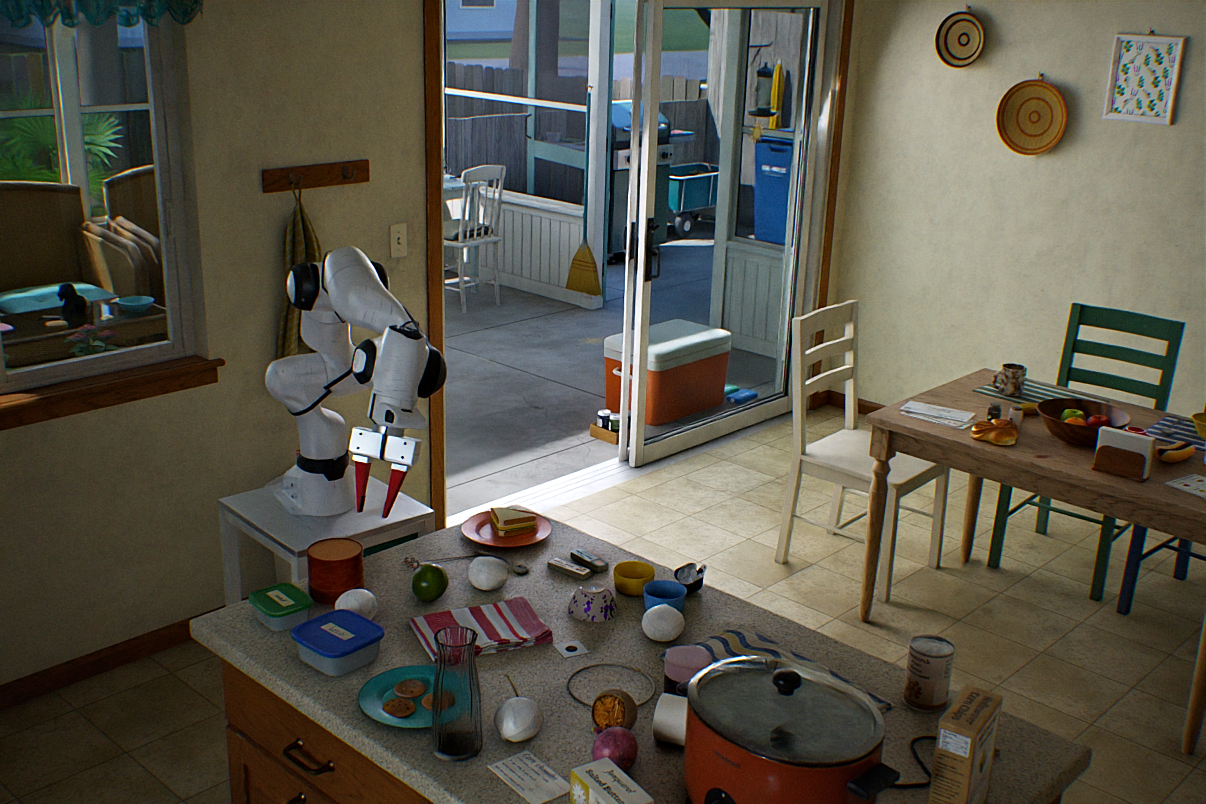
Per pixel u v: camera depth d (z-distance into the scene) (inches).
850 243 252.10
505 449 233.94
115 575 156.02
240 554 168.51
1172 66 203.38
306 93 158.30
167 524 159.46
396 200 172.32
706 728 73.10
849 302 190.25
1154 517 144.47
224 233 155.01
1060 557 197.15
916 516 210.46
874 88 240.98
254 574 170.95
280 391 117.85
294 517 122.41
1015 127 223.16
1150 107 207.13
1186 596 185.85
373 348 96.14
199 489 161.51
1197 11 199.44
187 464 159.36
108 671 157.92
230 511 124.36
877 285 249.98
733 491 218.27
